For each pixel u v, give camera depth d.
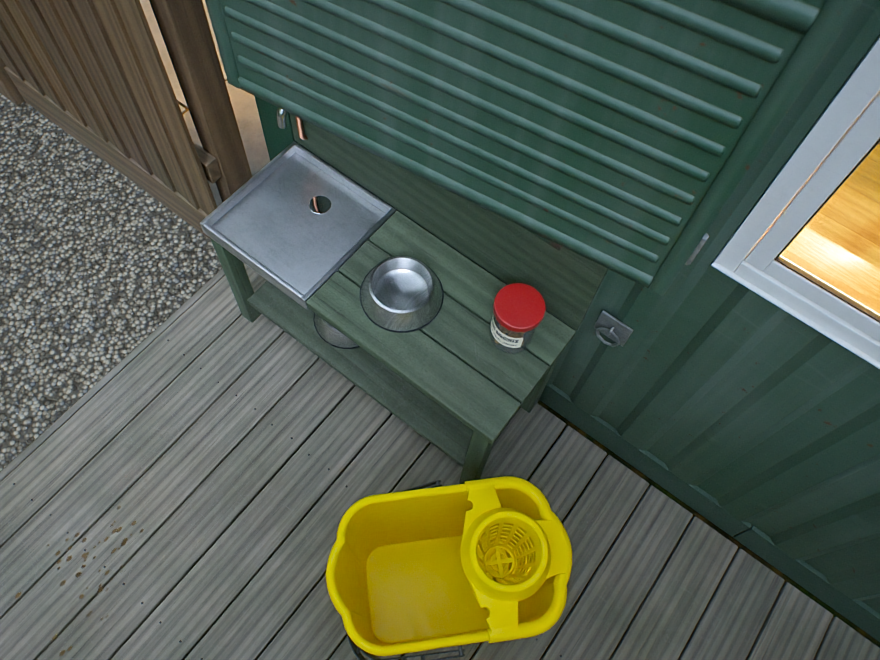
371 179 1.822
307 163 1.941
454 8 1.013
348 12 1.123
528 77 1.044
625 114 1.001
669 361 1.604
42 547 1.899
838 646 1.894
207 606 1.855
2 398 2.080
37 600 1.840
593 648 1.860
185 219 2.379
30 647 1.790
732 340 1.394
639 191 1.112
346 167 1.860
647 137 1.020
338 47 1.205
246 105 2.637
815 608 1.935
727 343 1.410
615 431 2.009
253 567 1.905
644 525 2.012
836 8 0.746
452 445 1.944
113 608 1.841
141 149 2.173
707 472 1.837
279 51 1.295
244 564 1.907
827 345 1.242
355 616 1.548
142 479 1.995
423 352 1.670
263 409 2.107
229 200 1.836
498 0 0.964
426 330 1.696
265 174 1.897
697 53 0.877
